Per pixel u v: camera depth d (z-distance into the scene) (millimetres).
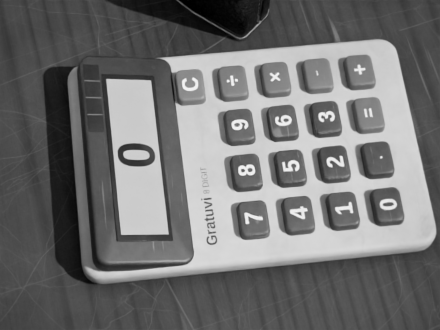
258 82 531
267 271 504
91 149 500
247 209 498
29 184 517
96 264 482
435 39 561
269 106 526
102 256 478
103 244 481
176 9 562
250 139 514
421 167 517
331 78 529
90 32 554
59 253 504
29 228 508
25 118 532
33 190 516
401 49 558
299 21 562
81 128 517
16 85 539
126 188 495
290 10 565
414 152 519
